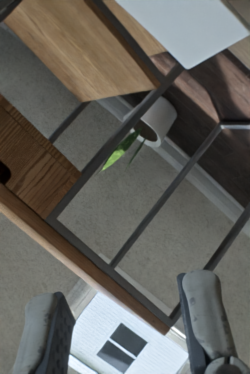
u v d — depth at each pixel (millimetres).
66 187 983
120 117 2265
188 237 2401
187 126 2066
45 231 985
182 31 239
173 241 2376
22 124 881
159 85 1043
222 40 223
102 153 1010
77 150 2214
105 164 2035
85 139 2224
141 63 996
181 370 2494
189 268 2407
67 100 2190
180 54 263
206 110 1816
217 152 2098
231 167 2137
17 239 2144
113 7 1149
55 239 1005
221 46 229
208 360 103
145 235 2331
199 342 104
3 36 2074
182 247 2392
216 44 230
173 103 1951
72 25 996
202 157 2262
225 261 2470
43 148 922
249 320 2529
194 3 208
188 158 2364
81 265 1063
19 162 901
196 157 1777
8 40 2084
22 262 2154
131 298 1179
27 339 118
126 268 2306
